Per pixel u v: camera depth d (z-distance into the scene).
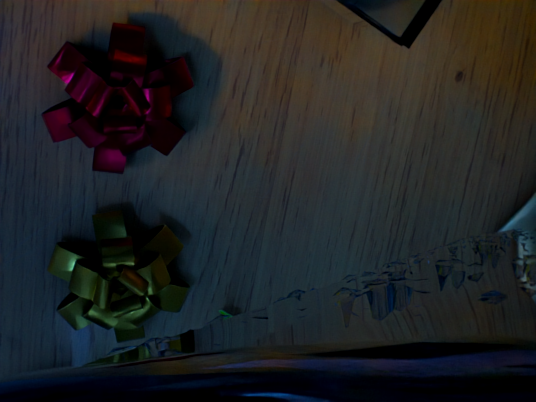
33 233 0.406
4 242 0.404
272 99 0.406
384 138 0.424
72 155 0.397
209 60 0.394
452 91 0.422
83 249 0.409
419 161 0.432
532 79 0.428
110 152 0.383
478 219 0.450
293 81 0.405
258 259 0.433
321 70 0.406
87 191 0.404
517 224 0.444
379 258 0.446
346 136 0.420
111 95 0.361
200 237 0.423
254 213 0.424
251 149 0.413
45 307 0.420
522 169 0.445
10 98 0.382
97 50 0.382
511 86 0.427
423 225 0.444
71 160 0.397
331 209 0.431
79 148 0.396
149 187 0.409
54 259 0.399
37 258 0.410
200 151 0.408
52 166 0.397
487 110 0.429
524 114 0.434
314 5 0.394
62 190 0.401
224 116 0.404
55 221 0.406
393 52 0.409
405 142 0.427
